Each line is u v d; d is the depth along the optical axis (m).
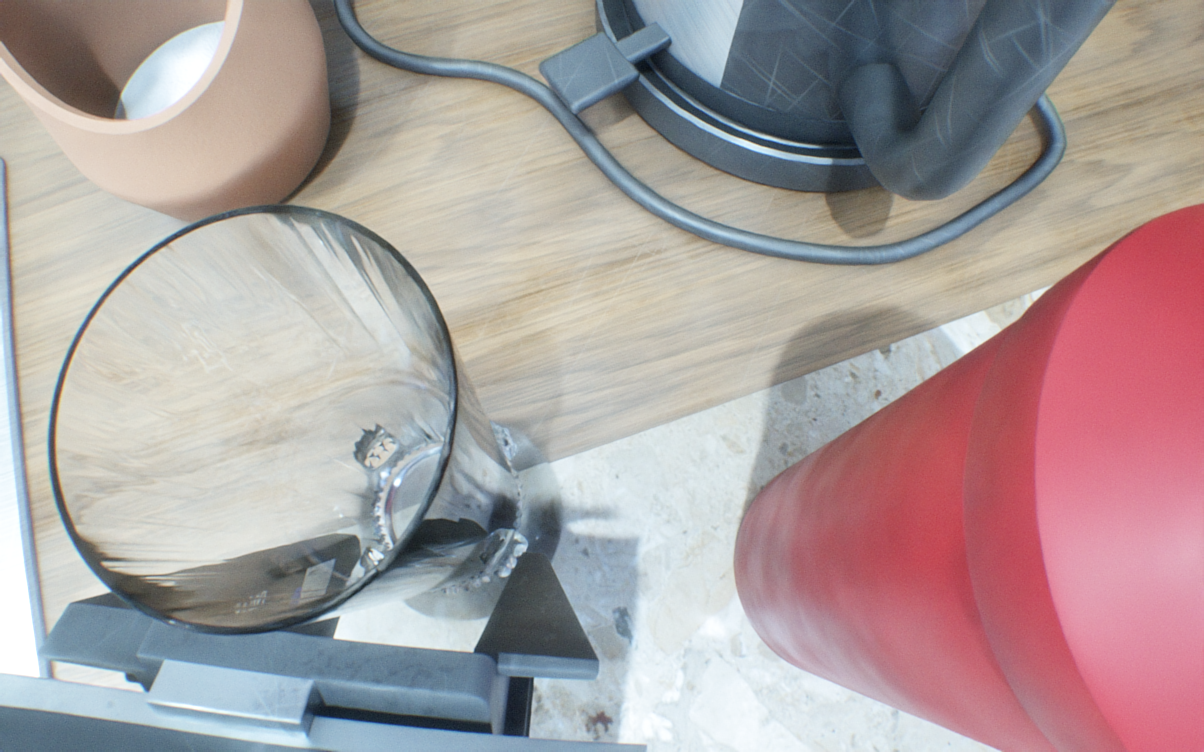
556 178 0.290
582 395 0.264
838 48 0.224
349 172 0.291
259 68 0.223
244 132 0.231
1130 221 0.287
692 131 0.275
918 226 0.285
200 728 0.091
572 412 0.262
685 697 0.233
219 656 0.095
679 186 0.289
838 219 0.286
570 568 0.245
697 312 0.274
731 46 0.240
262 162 0.245
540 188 0.289
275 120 0.238
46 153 0.296
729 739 0.229
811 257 0.274
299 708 0.090
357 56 0.309
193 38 0.276
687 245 0.282
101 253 0.281
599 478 0.254
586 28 0.313
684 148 0.288
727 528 0.249
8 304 0.272
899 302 0.275
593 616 0.241
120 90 0.271
